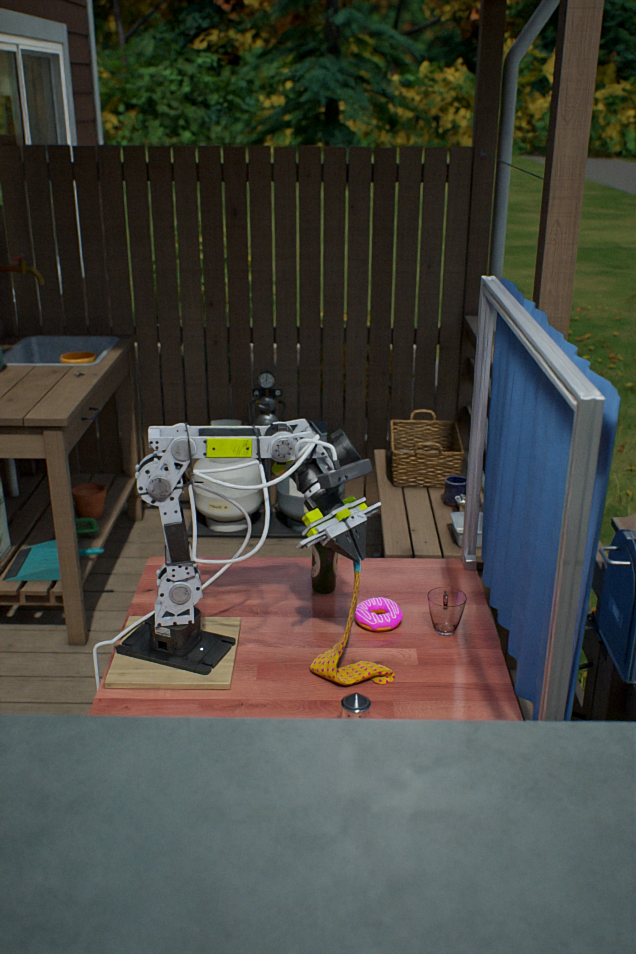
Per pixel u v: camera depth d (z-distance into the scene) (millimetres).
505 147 3701
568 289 2486
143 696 1742
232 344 4028
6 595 3243
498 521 1972
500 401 2041
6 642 3290
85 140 5301
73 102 5063
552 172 2370
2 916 848
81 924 841
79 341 3888
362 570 2205
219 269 3903
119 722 1047
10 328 3886
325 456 1721
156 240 3860
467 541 2211
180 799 958
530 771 989
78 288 3944
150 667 1803
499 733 1034
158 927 839
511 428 1877
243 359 4054
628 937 831
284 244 3859
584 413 1205
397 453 3394
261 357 4049
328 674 1770
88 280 3930
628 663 1424
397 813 944
